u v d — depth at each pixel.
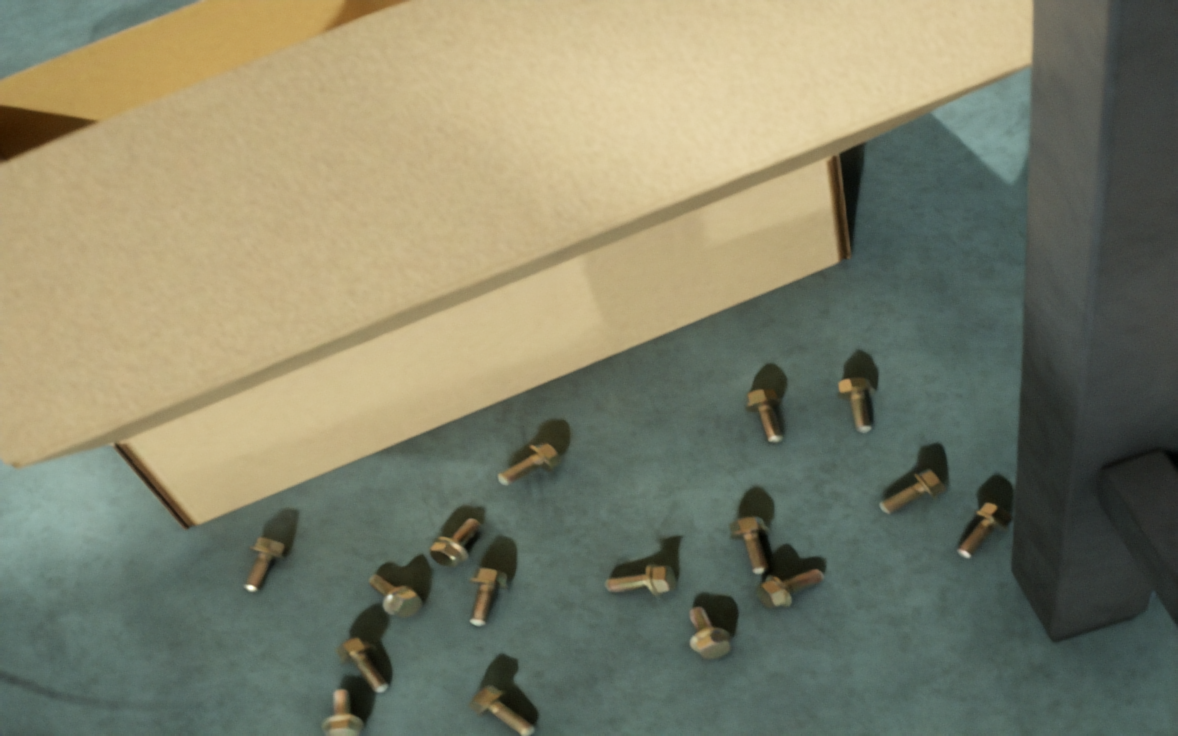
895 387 0.891
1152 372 0.590
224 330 0.528
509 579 0.856
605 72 0.537
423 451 0.910
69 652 0.866
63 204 0.513
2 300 0.514
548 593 0.848
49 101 1.026
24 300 0.515
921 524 0.841
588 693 0.812
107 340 0.521
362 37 0.522
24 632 0.877
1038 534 0.724
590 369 0.926
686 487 0.873
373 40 0.522
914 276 0.932
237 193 0.522
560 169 0.539
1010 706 0.777
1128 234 0.514
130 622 0.872
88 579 0.892
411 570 0.867
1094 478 0.647
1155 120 0.469
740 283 0.923
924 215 0.956
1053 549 0.709
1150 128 0.472
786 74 0.548
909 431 0.874
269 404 0.846
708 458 0.882
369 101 0.525
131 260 0.519
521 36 0.530
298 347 0.533
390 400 0.882
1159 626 0.789
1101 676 0.778
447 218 0.535
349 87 0.523
